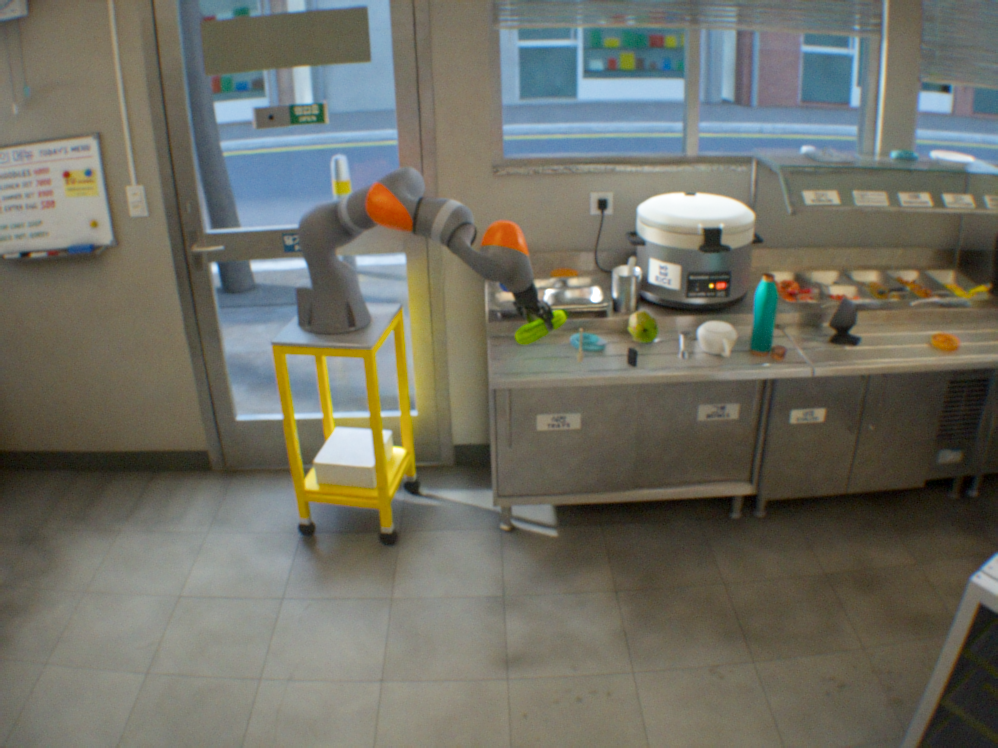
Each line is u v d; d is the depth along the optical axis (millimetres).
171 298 3299
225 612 2771
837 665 2384
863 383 2753
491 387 2492
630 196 3117
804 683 2334
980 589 1477
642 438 2995
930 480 3277
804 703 2259
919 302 2764
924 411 2859
